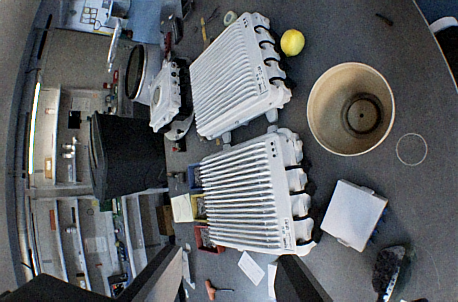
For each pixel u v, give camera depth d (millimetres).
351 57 405
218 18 797
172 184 1101
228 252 734
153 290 56
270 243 463
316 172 481
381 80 288
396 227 327
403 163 326
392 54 333
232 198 580
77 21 5979
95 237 2515
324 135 394
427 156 290
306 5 483
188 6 1005
